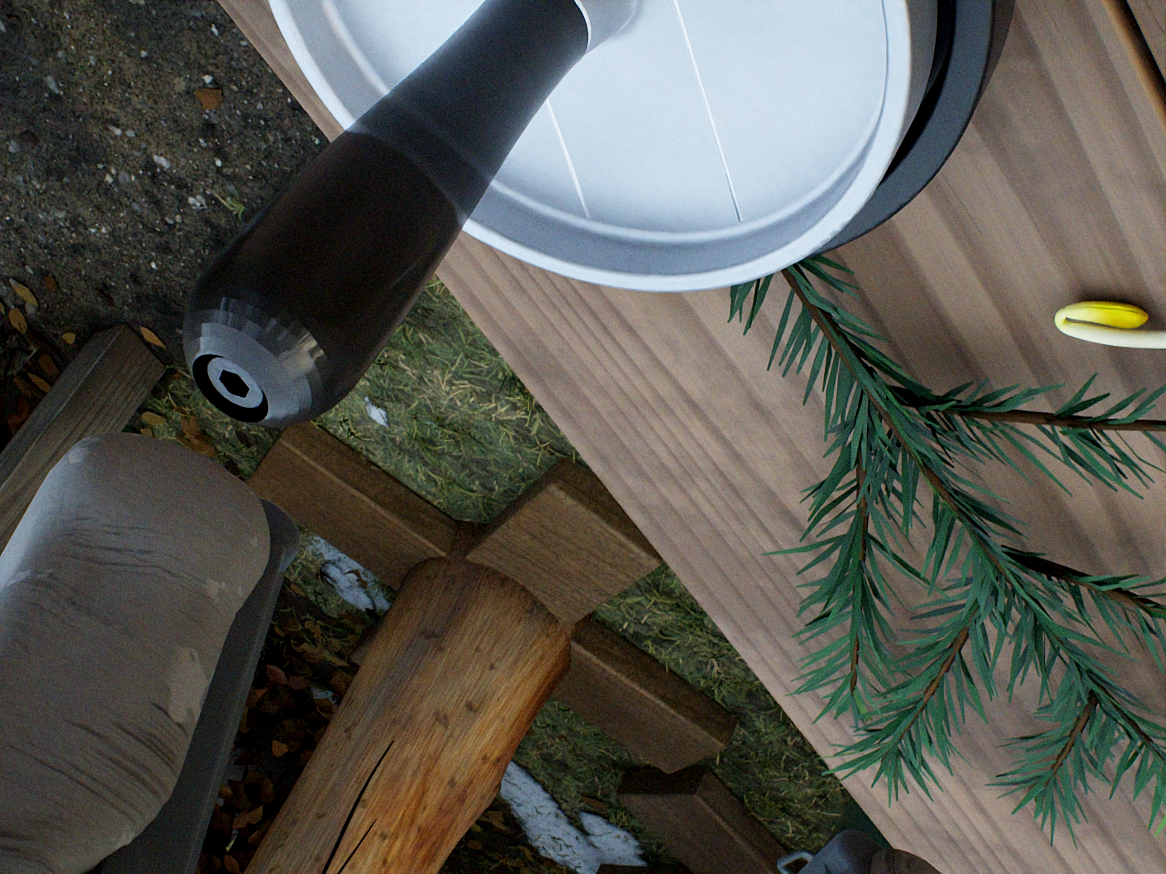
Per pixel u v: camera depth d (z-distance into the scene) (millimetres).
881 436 335
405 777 1815
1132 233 288
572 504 1775
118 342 1965
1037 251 301
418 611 1936
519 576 1935
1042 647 358
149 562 77
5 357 2088
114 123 1691
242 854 2364
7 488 1837
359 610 2293
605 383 386
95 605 73
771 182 273
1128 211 284
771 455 380
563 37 242
